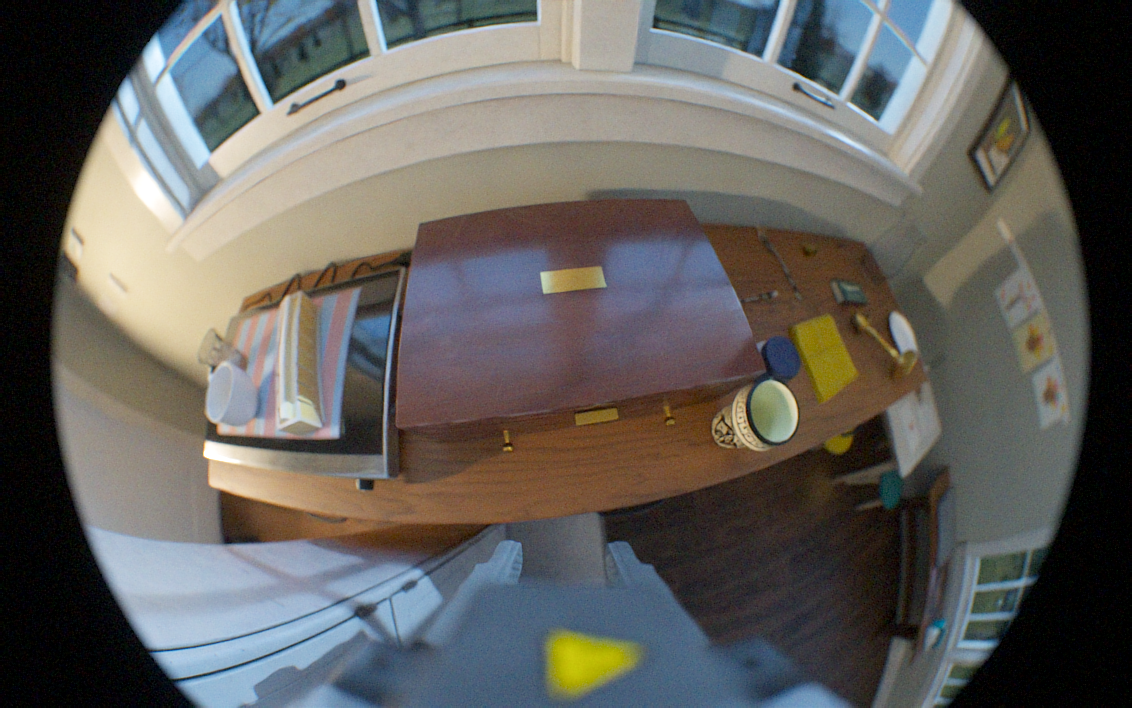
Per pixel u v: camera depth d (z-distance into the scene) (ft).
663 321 1.033
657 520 3.518
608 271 1.116
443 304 1.037
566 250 1.153
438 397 0.896
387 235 1.611
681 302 1.070
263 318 1.269
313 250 1.506
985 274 1.385
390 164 1.137
